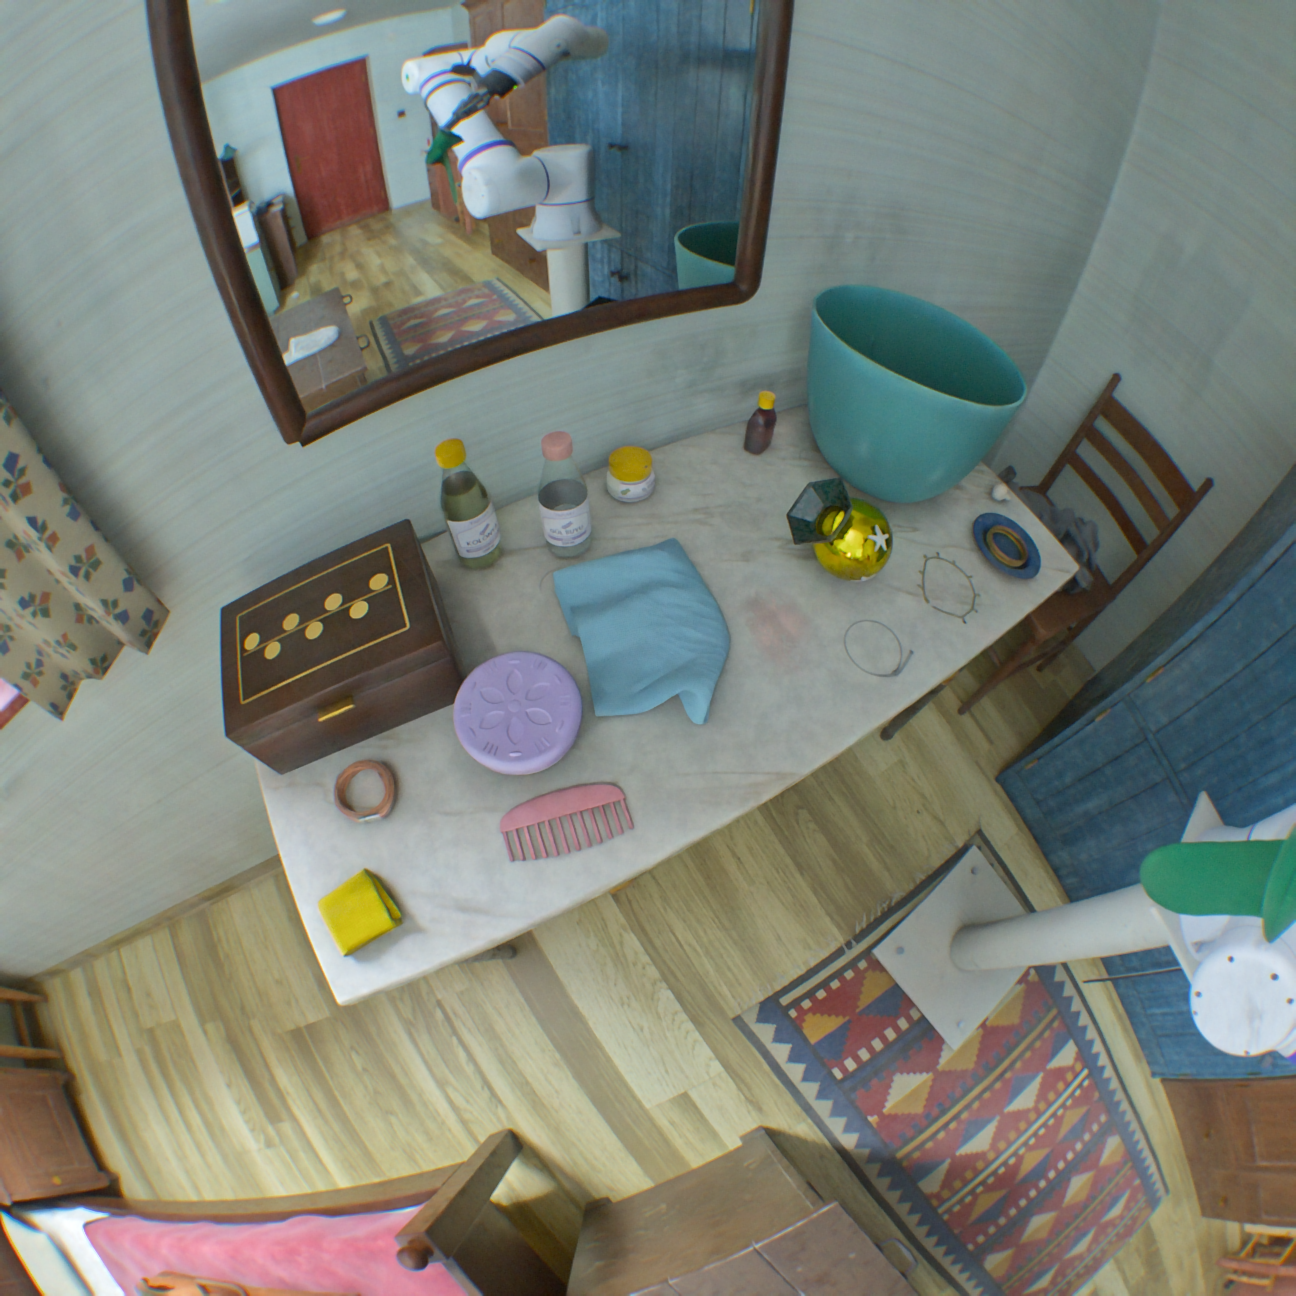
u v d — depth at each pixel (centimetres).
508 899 50.0
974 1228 69.7
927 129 42.0
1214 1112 53.8
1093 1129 78.7
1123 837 92.5
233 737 44.9
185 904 105.5
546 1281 50.3
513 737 50.6
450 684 55.8
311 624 50.2
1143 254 62.2
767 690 60.6
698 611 62.5
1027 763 119.1
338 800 52.3
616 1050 104.2
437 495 66.5
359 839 51.9
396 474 60.2
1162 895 23.4
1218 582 65.8
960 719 141.9
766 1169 71.6
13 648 31.5
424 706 56.9
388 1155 85.6
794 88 34.5
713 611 62.9
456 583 66.5
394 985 45.4
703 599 63.4
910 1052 100.7
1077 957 68.8
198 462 42.0
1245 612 51.2
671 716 59.1
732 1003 109.6
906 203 54.7
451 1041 103.0
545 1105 96.8
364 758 56.0
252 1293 25.7
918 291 72.9
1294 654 42.4
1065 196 57.5
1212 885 19.0
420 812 53.6
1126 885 93.5
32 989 80.3
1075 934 68.7
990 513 73.3
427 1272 40.1
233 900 113.2
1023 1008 102.7
